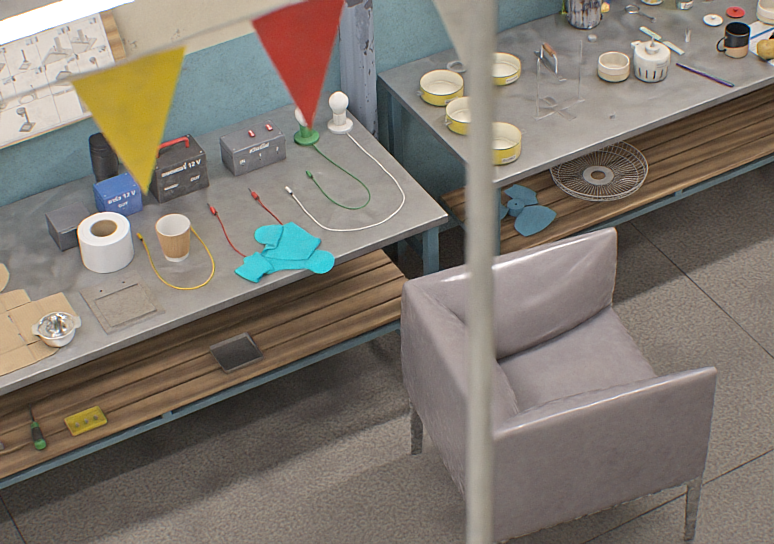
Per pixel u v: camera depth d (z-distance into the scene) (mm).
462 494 5046
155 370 5281
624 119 5602
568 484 4878
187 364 5297
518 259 5216
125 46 5289
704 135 6094
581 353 5228
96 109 2077
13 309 4993
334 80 5789
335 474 5560
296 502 5474
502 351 5228
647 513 5389
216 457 5630
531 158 5460
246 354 5321
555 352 5244
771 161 6070
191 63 5453
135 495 5513
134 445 5680
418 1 5777
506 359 5255
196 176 5352
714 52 5883
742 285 6181
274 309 5474
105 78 2056
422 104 5696
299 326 5411
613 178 5926
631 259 6307
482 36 1329
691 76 5777
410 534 5360
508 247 5666
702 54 5875
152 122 2121
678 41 5938
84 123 5374
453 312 5149
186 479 5560
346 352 5986
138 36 5293
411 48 5879
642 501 5428
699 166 5960
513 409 4852
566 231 5718
